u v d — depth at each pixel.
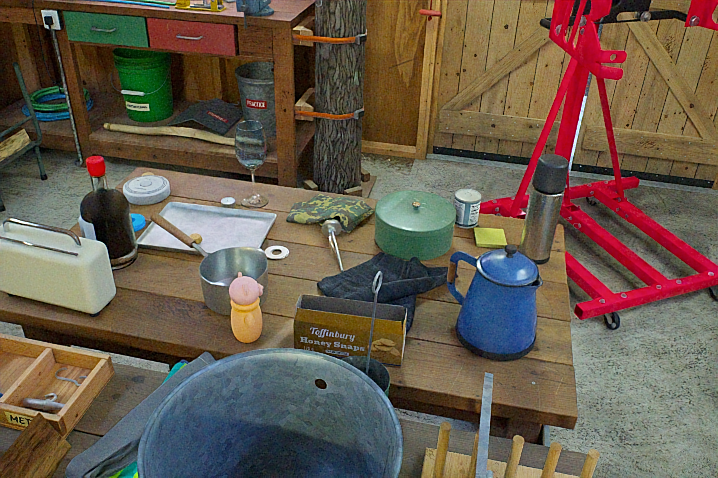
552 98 3.496
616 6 2.591
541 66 3.421
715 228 3.200
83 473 1.016
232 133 3.496
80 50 3.965
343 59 2.931
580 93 2.863
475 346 1.279
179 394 0.800
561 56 3.371
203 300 1.410
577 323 2.550
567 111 2.937
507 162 3.746
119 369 1.268
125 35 3.046
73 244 1.302
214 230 1.642
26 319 1.358
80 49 3.961
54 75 3.973
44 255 1.281
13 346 1.266
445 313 1.398
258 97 3.323
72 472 1.030
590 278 2.585
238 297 1.231
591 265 2.893
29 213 3.122
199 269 1.360
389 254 1.582
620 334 2.501
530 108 3.552
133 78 3.440
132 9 2.957
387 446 0.790
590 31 2.072
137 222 1.639
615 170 3.115
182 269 1.504
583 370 2.328
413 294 1.433
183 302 1.402
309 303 1.271
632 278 2.818
